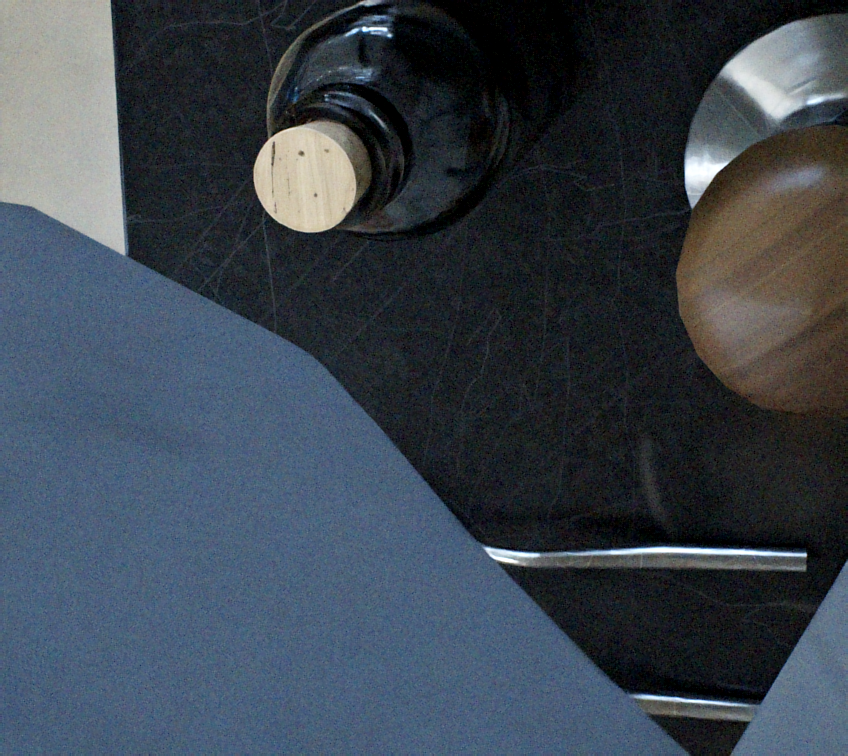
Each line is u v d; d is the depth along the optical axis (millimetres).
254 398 53
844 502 330
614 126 315
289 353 61
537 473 348
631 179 318
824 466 329
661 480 340
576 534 350
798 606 342
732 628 348
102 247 73
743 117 294
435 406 349
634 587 351
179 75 337
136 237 354
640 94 311
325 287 345
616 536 348
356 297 344
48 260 66
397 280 340
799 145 232
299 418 52
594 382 336
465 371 343
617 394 336
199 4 330
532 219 327
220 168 342
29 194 1423
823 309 225
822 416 238
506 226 329
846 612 105
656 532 345
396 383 349
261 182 229
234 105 336
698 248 232
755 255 227
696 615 349
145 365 53
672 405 333
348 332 348
